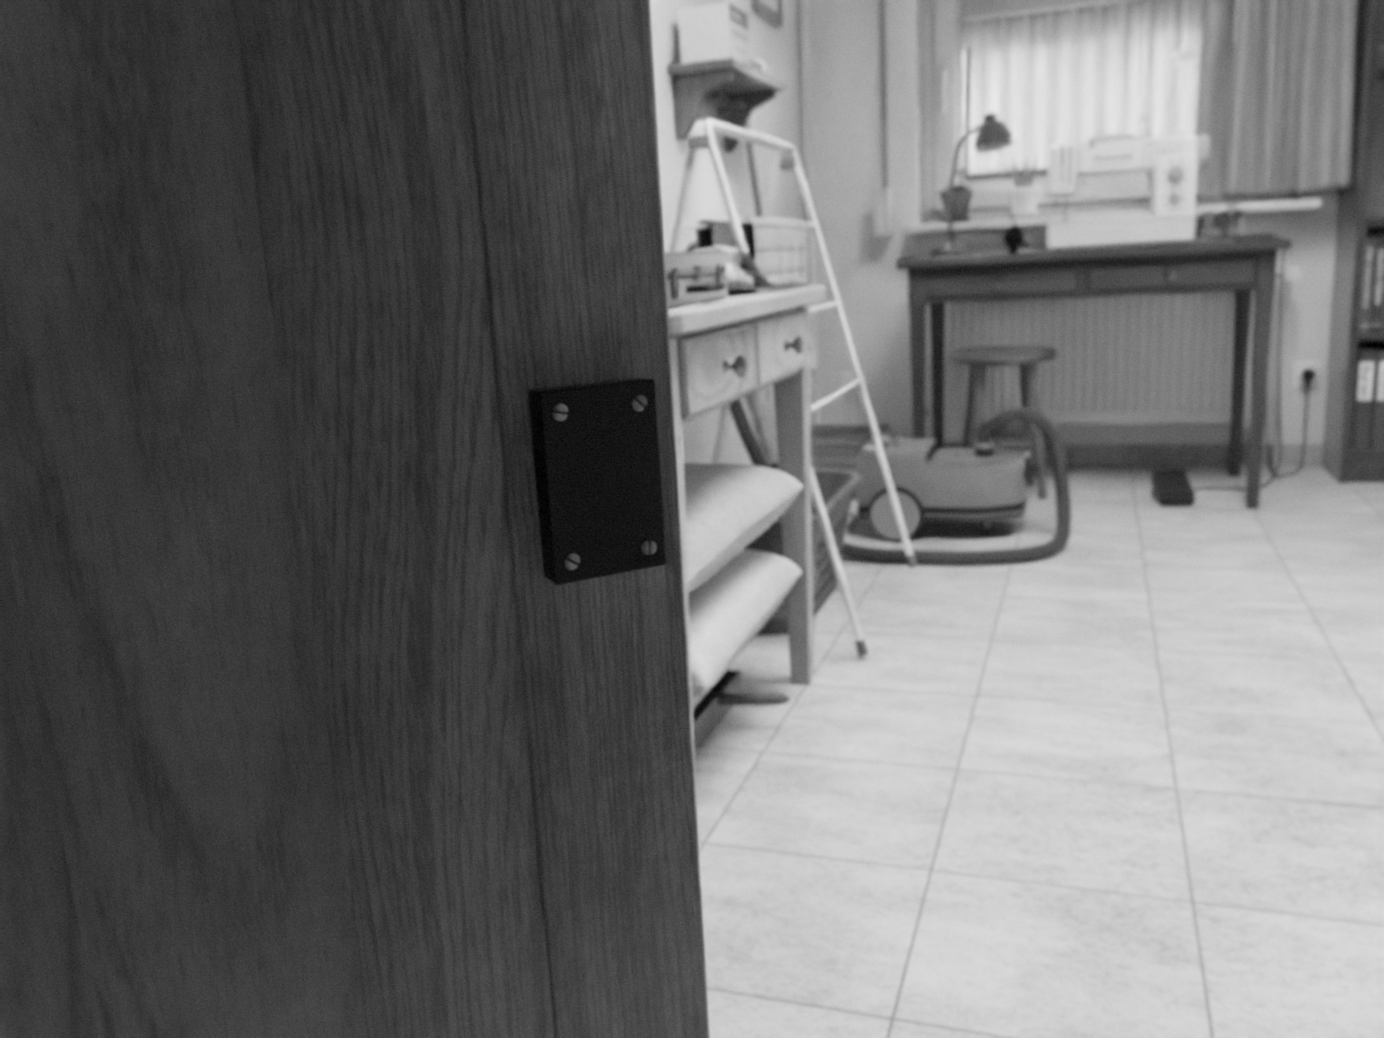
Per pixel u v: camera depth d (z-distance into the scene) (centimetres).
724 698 196.4
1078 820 158.2
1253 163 359.8
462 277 41.1
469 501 42.7
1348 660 210.5
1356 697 194.0
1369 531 297.1
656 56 275.5
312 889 42.3
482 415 42.3
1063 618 242.6
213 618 39.1
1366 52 331.3
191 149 36.4
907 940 133.1
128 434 36.9
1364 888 138.4
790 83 394.9
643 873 48.7
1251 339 369.7
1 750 36.7
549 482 42.3
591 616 45.5
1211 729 184.7
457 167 40.4
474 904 45.5
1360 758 171.9
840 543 268.0
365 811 42.8
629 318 44.2
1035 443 353.0
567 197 42.2
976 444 313.3
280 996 42.4
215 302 37.5
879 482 313.7
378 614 41.7
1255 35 353.6
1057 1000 121.2
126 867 39.1
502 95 40.5
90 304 35.8
